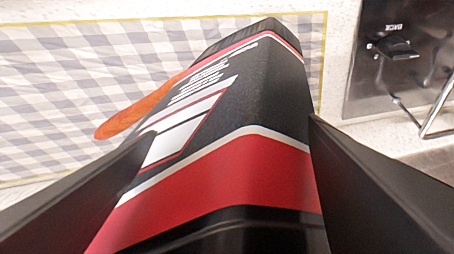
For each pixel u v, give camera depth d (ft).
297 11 0.547
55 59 0.467
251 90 0.205
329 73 0.708
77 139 0.607
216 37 0.529
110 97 0.555
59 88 0.507
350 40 0.647
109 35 0.466
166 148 0.171
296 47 0.455
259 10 0.520
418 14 0.628
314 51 0.631
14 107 0.507
